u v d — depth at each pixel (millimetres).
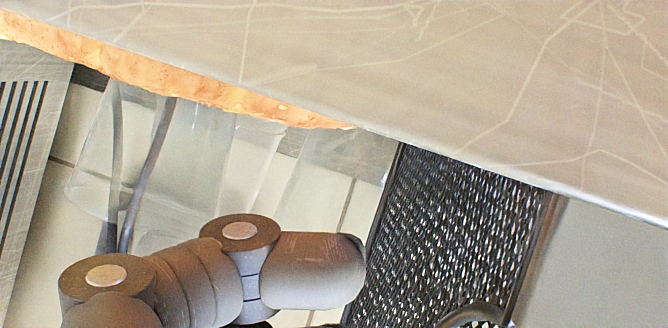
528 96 132
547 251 228
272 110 203
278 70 136
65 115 811
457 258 297
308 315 798
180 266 247
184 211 775
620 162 131
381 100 134
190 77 193
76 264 246
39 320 826
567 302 230
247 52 136
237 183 797
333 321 796
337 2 134
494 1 132
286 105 204
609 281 231
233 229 262
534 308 230
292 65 135
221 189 799
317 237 259
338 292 256
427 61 133
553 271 229
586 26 130
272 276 255
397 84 134
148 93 795
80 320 225
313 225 792
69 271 243
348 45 134
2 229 701
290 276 255
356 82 135
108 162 809
